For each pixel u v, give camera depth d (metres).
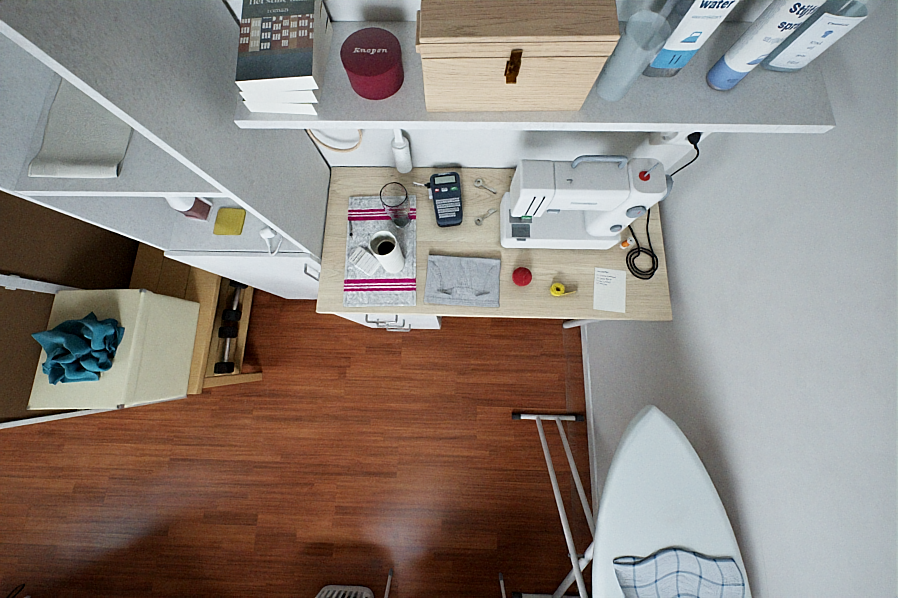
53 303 1.044
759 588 0.727
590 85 0.504
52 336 0.961
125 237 1.348
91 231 1.219
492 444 1.600
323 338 1.724
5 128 0.600
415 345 1.708
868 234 0.548
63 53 0.335
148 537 1.541
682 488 0.739
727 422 0.817
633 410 1.229
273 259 0.972
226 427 1.639
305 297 1.641
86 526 1.556
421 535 1.523
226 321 1.620
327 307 0.983
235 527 1.544
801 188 0.654
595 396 1.546
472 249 1.014
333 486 1.573
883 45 0.533
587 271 0.992
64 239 1.134
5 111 0.599
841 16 0.472
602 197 0.741
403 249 1.013
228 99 0.585
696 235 0.931
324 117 0.565
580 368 1.668
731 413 0.806
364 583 1.486
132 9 0.406
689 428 0.944
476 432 1.613
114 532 1.549
